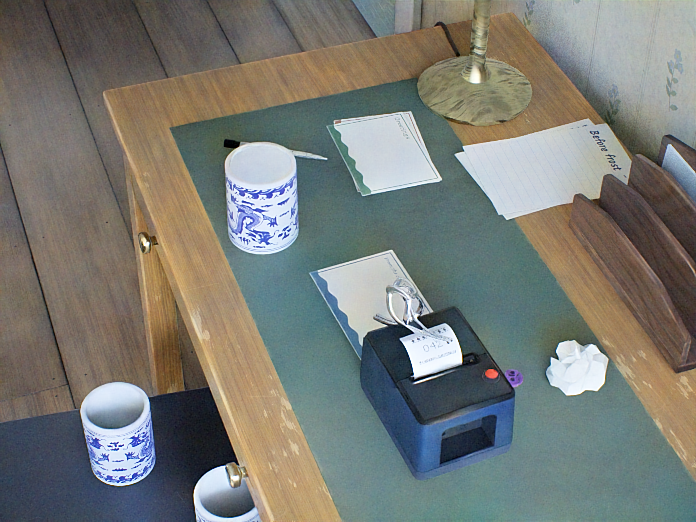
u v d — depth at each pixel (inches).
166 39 130.48
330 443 55.46
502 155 69.35
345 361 58.83
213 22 132.71
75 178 114.94
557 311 61.18
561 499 53.46
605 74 73.66
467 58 74.38
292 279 62.60
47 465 69.40
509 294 61.97
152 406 72.38
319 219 65.72
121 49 129.18
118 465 67.32
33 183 114.41
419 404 52.42
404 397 52.81
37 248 108.41
